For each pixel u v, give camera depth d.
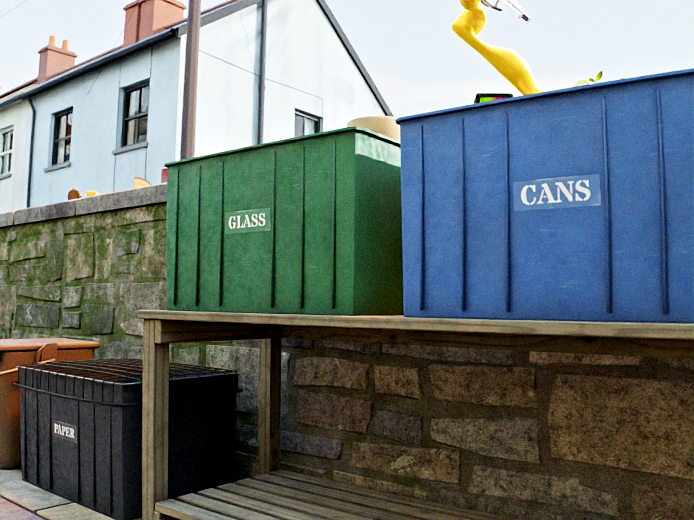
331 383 1.729
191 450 1.685
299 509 1.417
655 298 0.846
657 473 1.233
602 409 1.305
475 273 1.008
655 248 0.848
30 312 2.748
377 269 1.207
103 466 1.561
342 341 1.717
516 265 0.967
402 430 1.594
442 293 1.041
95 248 2.465
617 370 1.299
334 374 1.727
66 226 2.589
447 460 1.512
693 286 0.818
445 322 1.005
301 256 1.216
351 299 1.153
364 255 1.174
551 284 0.934
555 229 0.933
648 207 0.855
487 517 1.365
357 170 1.161
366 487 1.649
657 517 1.229
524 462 1.407
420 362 1.579
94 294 2.450
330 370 1.737
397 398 1.613
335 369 1.728
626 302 0.869
